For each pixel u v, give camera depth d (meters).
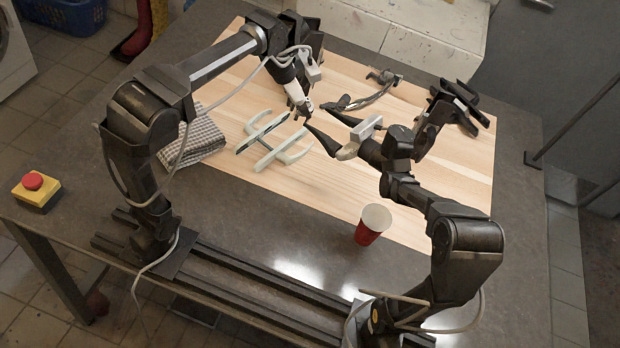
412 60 1.771
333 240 1.061
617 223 2.554
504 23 1.897
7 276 1.677
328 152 0.912
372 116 0.908
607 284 2.263
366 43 1.785
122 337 1.632
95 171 1.040
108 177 1.037
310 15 1.776
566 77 1.982
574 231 2.443
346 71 1.471
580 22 1.790
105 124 0.613
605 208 2.514
